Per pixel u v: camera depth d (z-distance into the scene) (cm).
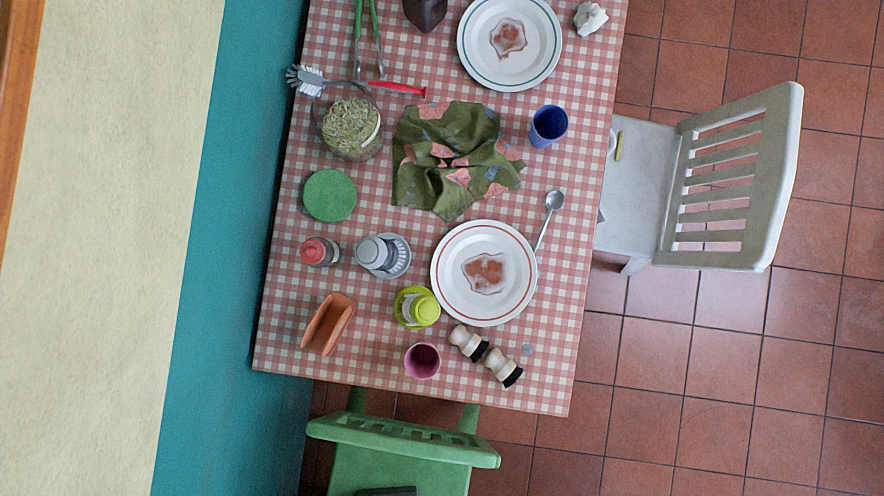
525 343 121.2
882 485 194.8
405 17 122.7
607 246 153.7
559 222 121.7
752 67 197.9
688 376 195.7
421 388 121.0
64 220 58.3
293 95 128.3
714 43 198.1
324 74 122.4
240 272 110.9
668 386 195.6
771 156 117.2
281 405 156.7
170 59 74.2
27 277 54.4
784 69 197.9
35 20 49.1
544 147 122.1
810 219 196.8
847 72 197.9
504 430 195.3
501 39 122.2
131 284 72.5
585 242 121.6
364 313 121.3
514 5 121.5
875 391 195.5
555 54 120.6
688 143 148.4
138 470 81.3
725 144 197.4
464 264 121.1
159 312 80.8
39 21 49.5
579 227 121.7
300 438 187.3
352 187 119.7
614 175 154.0
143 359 78.2
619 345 195.9
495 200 121.8
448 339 118.2
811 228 196.7
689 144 148.1
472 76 120.4
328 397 195.6
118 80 63.9
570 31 122.6
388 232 118.9
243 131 102.3
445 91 122.3
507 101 122.3
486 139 121.1
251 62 101.3
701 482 194.9
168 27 72.6
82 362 64.7
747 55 198.0
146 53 68.6
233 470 123.3
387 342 121.2
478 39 122.1
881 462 195.0
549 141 111.9
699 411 195.4
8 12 46.8
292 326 121.3
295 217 121.8
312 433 113.9
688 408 195.4
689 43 198.1
